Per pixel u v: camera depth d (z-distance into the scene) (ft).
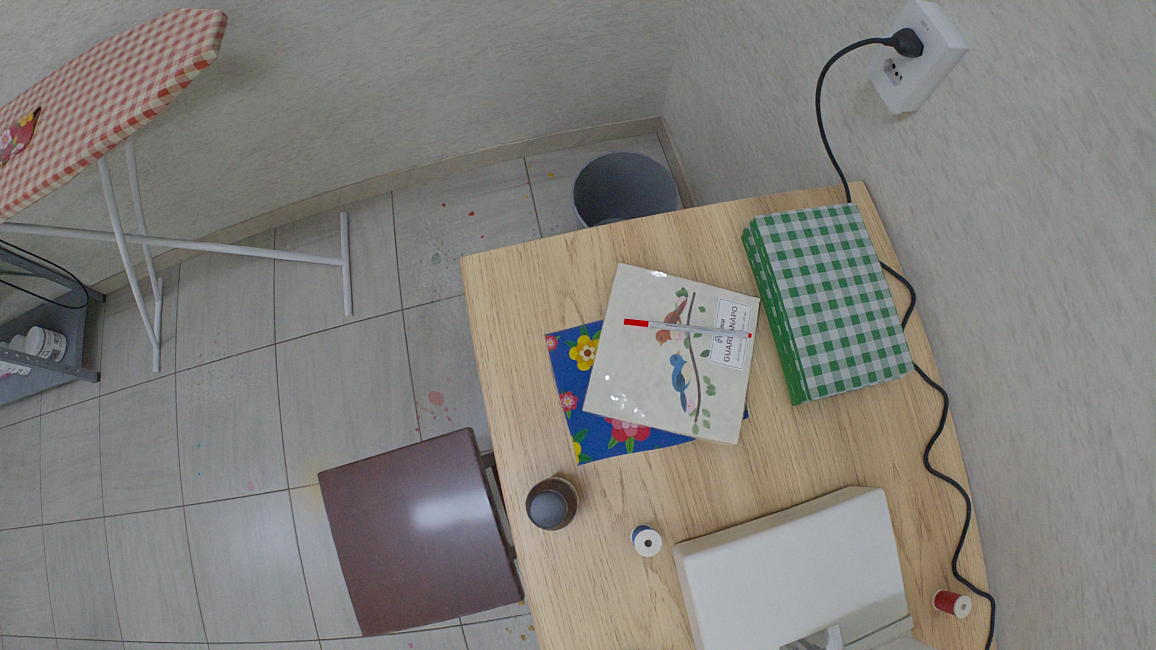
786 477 1.598
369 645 3.579
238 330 4.316
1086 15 0.727
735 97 2.984
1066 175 0.961
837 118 2.010
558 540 1.547
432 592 2.346
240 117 3.102
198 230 4.183
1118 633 0.868
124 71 1.694
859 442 1.626
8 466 3.820
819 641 1.227
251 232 4.532
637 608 1.487
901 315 1.753
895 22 1.307
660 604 1.490
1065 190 0.978
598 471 1.607
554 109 4.220
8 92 1.814
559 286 1.775
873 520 1.322
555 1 3.030
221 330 4.316
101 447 3.954
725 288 1.775
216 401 4.123
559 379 1.682
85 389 4.124
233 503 3.870
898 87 1.420
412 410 4.132
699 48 3.281
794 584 1.278
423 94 3.600
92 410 4.061
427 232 4.574
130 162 2.490
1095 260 0.930
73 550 3.617
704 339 1.637
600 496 1.586
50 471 3.843
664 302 1.667
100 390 4.125
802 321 1.573
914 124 1.536
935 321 1.709
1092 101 0.805
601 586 1.507
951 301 1.592
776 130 2.605
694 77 3.552
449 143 4.303
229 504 3.865
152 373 4.188
